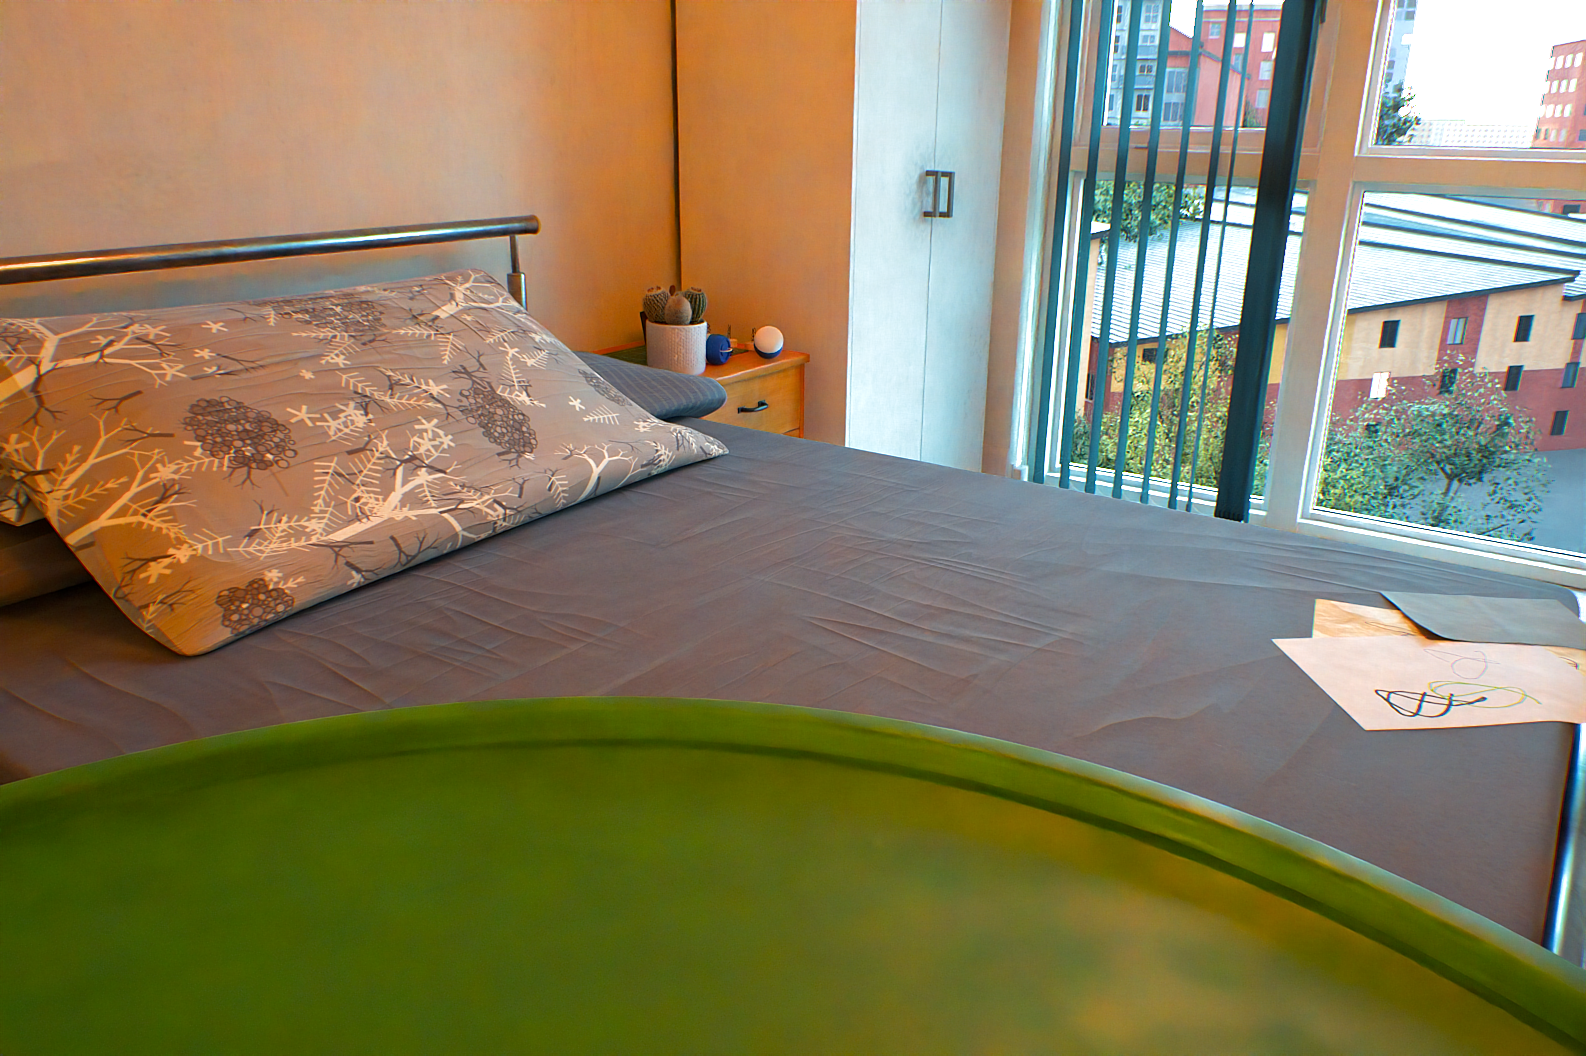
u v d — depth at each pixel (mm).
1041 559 1580
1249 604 1441
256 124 2073
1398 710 1185
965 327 3270
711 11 2764
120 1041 272
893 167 2801
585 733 405
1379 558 1595
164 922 312
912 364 3064
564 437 1799
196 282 2041
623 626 1359
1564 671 1269
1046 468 3667
